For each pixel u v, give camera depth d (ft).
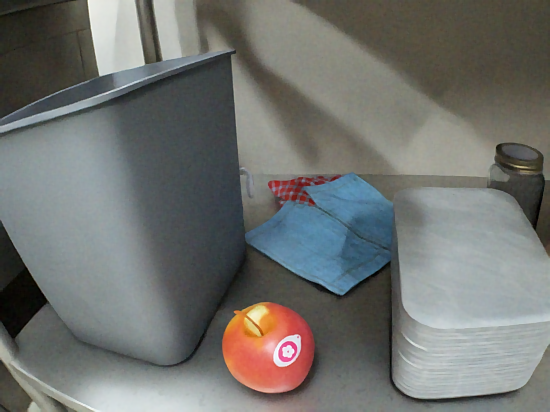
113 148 0.749
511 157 1.269
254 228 1.879
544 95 1.776
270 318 0.965
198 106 1.091
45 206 0.843
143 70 1.479
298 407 0.959
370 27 1.957
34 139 0.726
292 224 1.823
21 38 1.455
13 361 1.147
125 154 0.781
